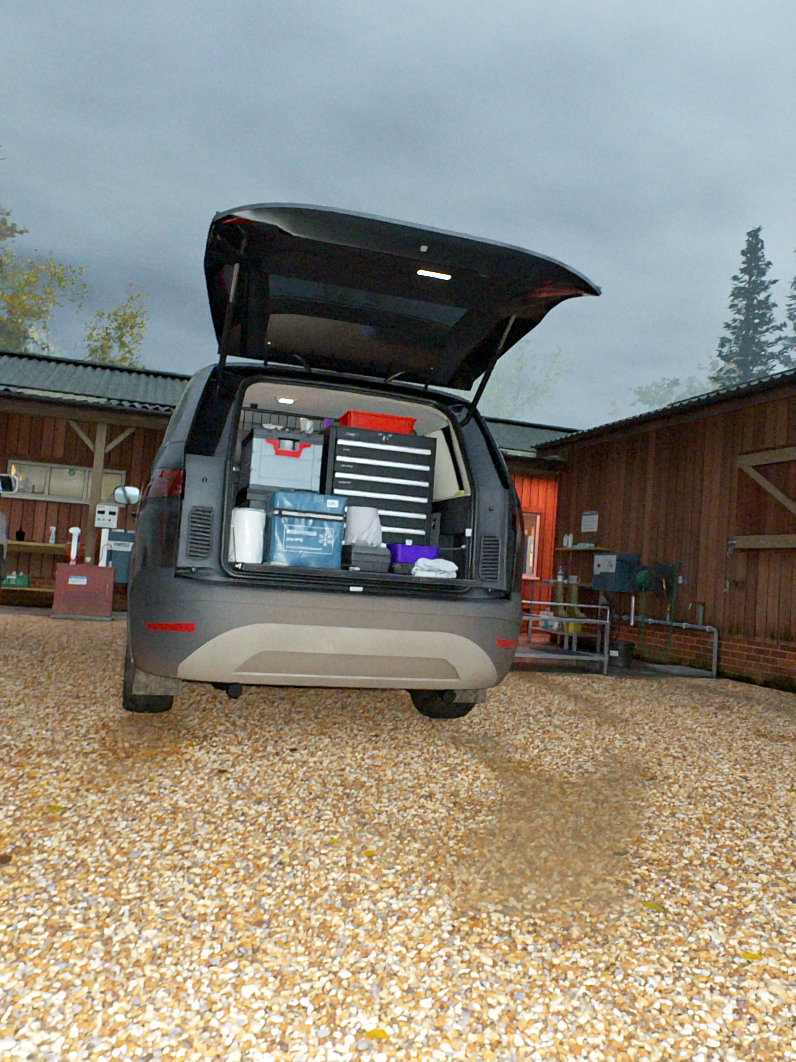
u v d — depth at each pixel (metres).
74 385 12.509
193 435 3.700
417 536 4.334
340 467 4.219
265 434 4.052
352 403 4.507
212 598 3.419
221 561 3.557
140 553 3.651
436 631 3.679
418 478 4.346
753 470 8.127
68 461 11.676
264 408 4.818
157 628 3.480
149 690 3.922
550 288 3.390
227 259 3.445
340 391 4.197
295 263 3.438
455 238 3.163
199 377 3.943
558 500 12.245
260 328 3.900
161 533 3.523
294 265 3.462
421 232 3.122
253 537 3.677
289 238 3.048
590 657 8.026
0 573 7.617
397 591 3.807
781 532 7.733
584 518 11.481
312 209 2.995
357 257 3.249
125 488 6.505
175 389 13.501
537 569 13.869
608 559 10.211
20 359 13.643
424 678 3.718
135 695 4.096
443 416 4.309
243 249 3.324
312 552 3.758
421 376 4.284
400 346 4.178
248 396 4.462
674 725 5.267
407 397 4.255
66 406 10.045
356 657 3.579
